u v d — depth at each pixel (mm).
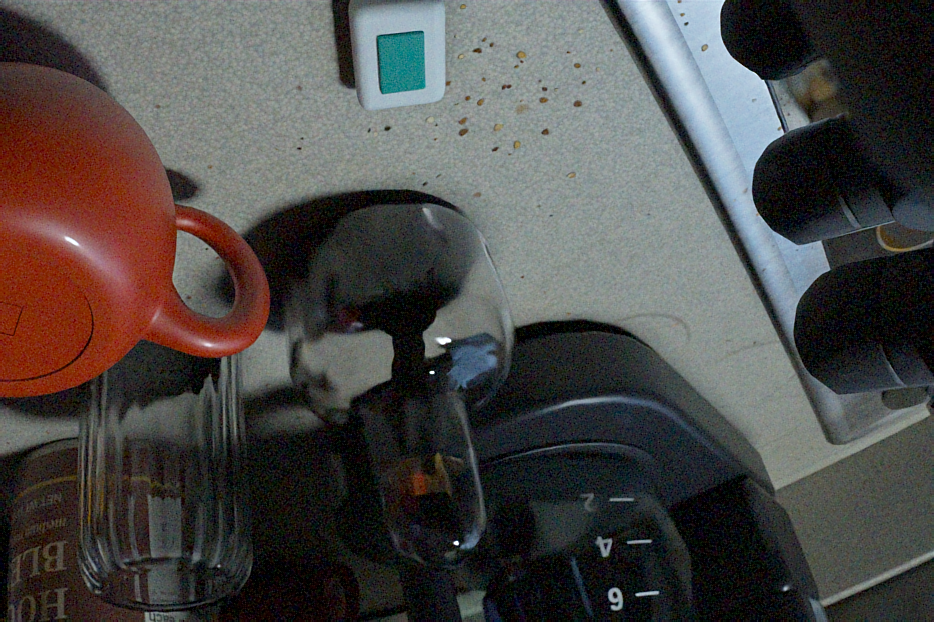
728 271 360
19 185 158
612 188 302
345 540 403
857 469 570
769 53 158
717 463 422
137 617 317
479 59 244
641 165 295
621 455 380
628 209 313
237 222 276
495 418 341
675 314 379
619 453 378
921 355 123
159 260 192
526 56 247
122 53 214
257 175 262
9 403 328
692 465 416
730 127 285
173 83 226
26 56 206
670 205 316
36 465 352
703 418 404
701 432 391
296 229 285
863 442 574
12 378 194
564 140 278
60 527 330
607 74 258
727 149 292
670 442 387
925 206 142
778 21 153
